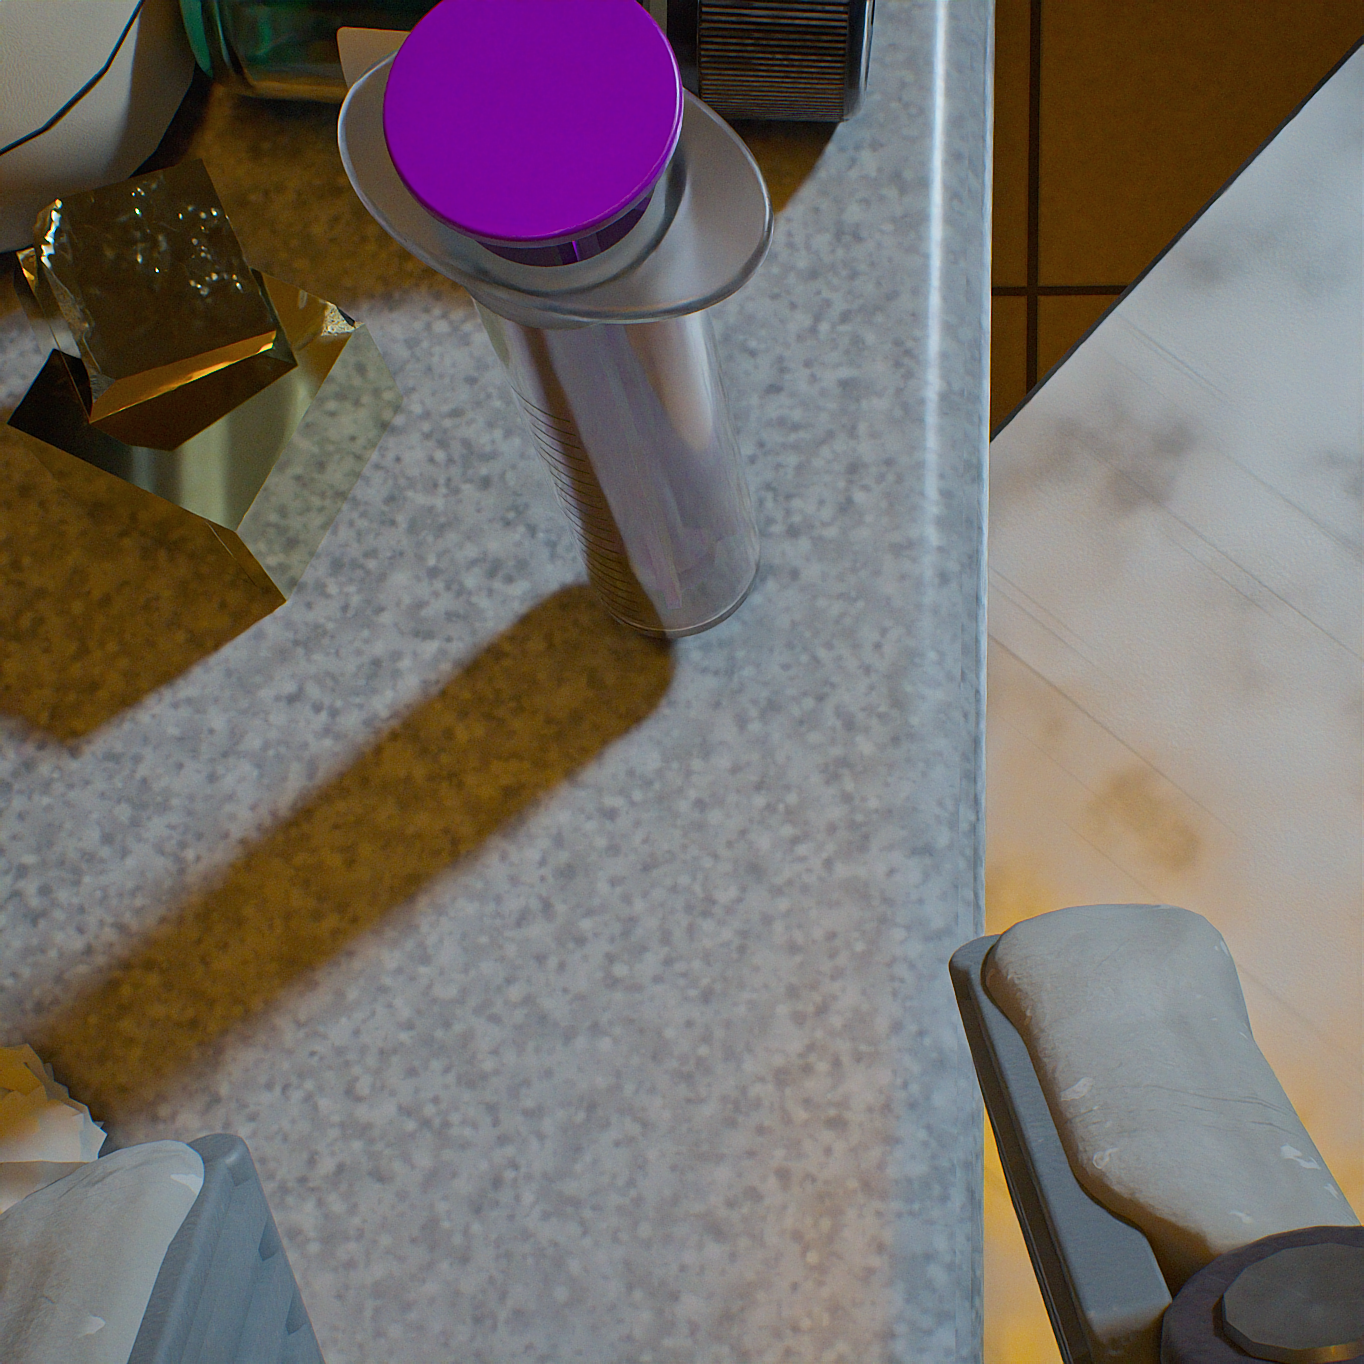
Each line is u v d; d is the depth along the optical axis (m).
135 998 0.345
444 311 0.368
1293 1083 0.437
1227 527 0.464
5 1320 0.133
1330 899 0.444
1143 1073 0.124
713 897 0.341
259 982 0.344
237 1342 0.137
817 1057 0.334
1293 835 0.448
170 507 0.338
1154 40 1.376
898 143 0.368
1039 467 0.470
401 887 0.345
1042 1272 0.120
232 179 0.376
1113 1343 0.110
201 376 0.339
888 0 0.374
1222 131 1.359
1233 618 0.459
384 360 0.366
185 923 0.347
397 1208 0.334
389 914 0.345
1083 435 0.471
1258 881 0.446
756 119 0.371
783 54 0.342
